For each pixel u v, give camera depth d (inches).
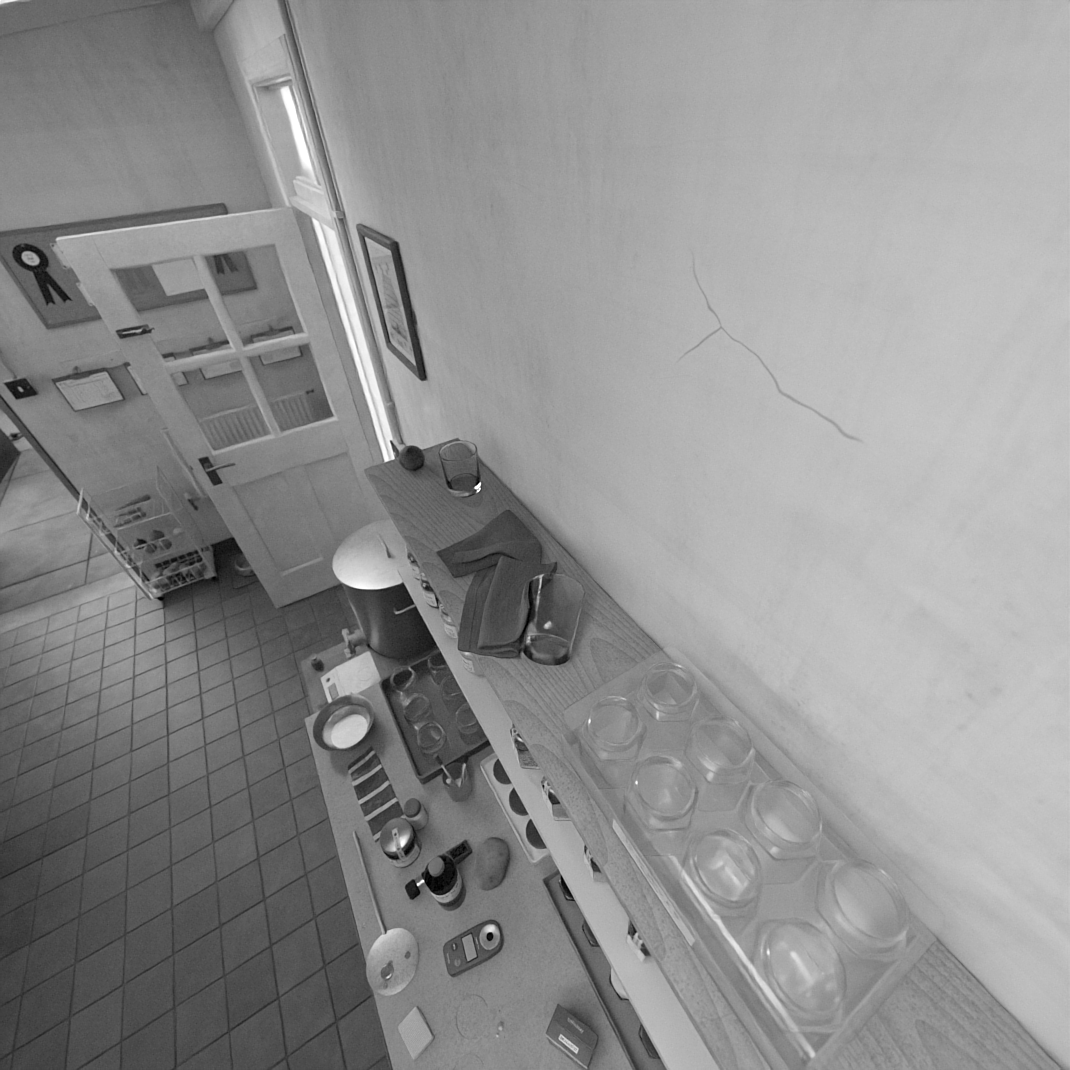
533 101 21.28
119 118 84.50
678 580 25.23
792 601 19.09
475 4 22.20
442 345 42.88
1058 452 10.84
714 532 21.50
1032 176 9.66
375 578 62.40
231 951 70.32
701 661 26.14
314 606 118.03
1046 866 14.39
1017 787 14.27
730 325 16.90
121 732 96.36
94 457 108.00
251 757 91.27
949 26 9.88
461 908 43.52
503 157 24.70
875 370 13.45
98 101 82.38
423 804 50.10
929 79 10.41
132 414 107.44
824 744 20.47
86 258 70.74
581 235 21.81
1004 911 16.12
